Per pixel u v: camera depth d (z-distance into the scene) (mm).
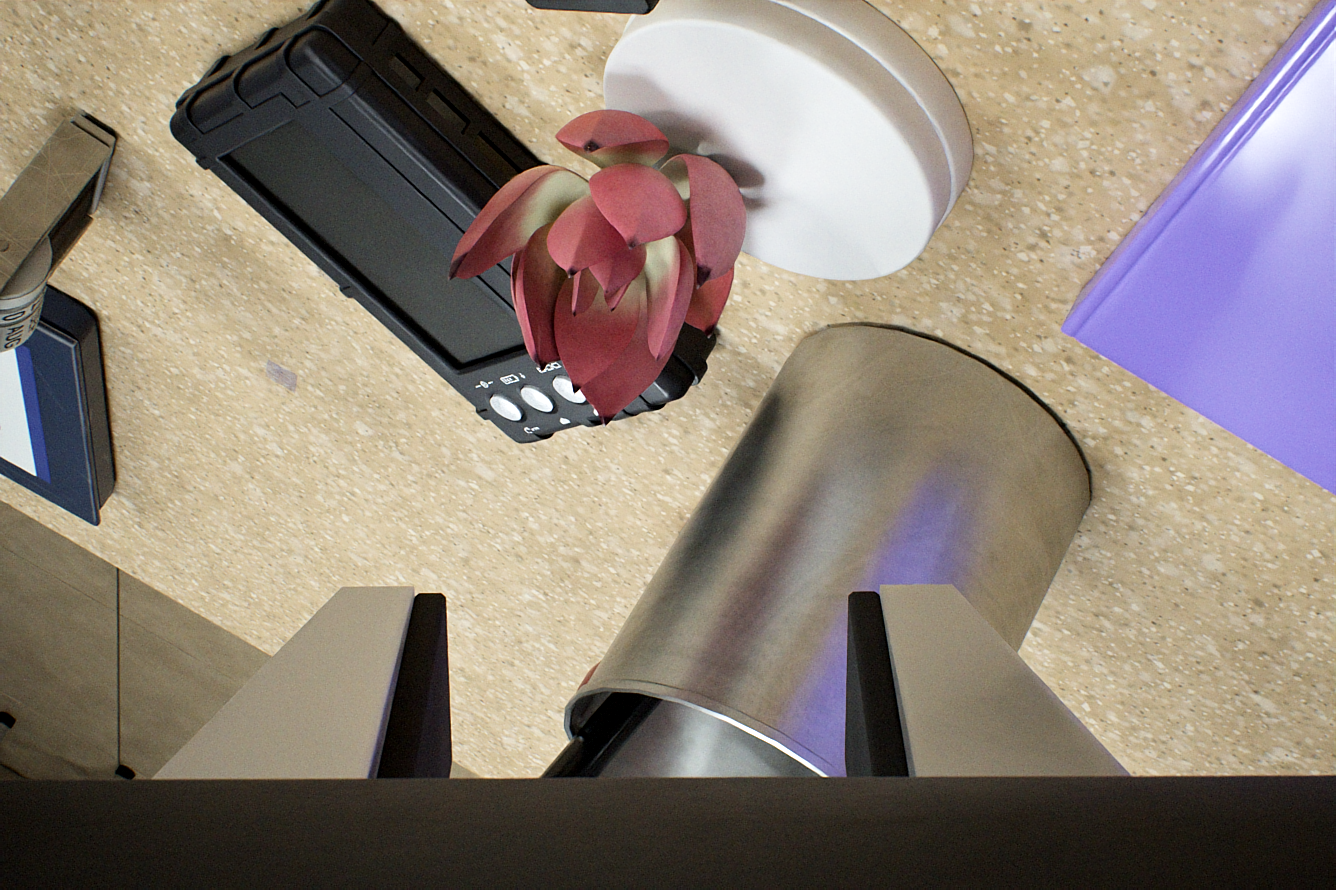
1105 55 476
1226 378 517
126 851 61
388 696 157
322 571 847
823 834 62
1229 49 460
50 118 690
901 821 63
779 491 558
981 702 155
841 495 553
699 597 546
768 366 617
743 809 64
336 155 592
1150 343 520
